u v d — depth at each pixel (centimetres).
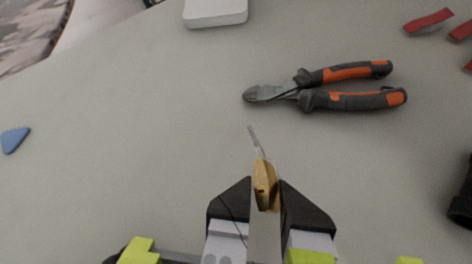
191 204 22.7
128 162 26.0
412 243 18.6
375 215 19.9
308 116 25.7
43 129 30.2
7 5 60.1
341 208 20.6
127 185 24.6
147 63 33.7
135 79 32.4
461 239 18.2
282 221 14.3
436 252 18.0
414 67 26.9
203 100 28.8
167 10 39.7
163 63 33.2
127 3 189.4
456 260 17.6
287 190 15.7
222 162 24.4
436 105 24.2
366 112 24.9
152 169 25.1
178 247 20.9
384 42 29.5
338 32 31.4
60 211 24.2
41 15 54.9
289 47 31.3
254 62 30.8
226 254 10.6
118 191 24.4
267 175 16.2
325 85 27.4
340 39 30.8
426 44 28.4
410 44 28.7
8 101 34.0
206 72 31.1
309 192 21.7
